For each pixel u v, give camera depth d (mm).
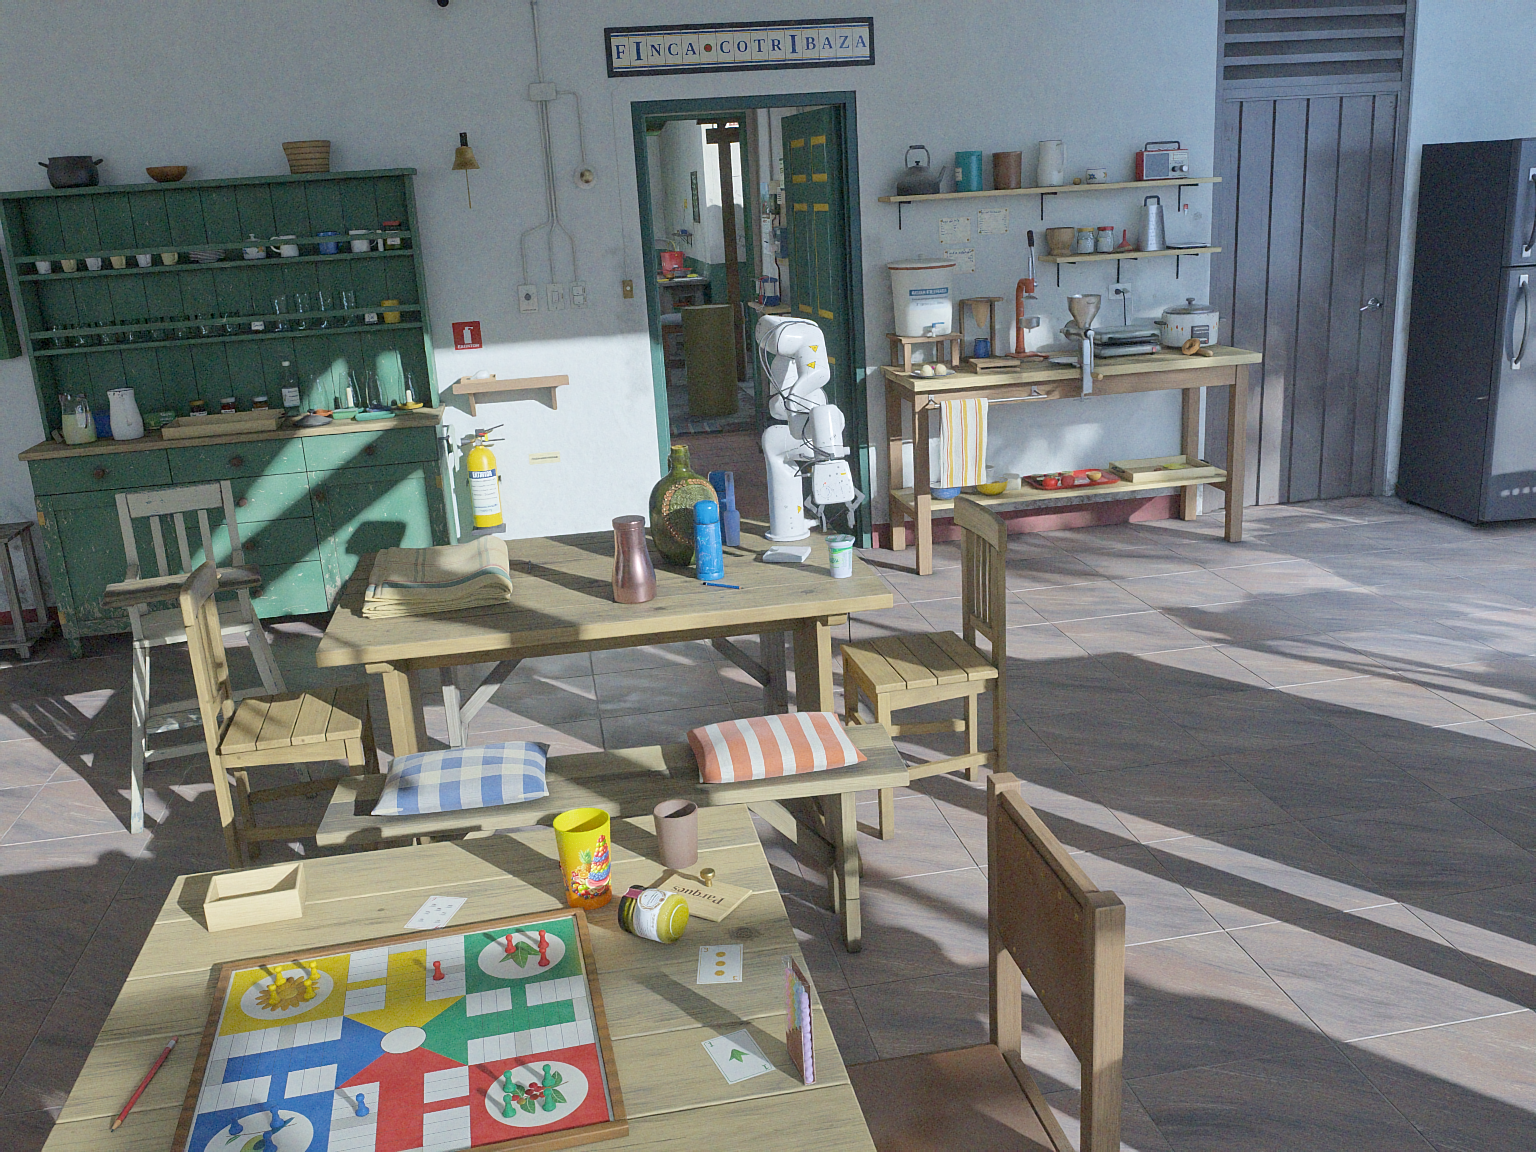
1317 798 3769
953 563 6243
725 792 2987
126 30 5419
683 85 5848
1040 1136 1860
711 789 3000
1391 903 3222
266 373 5855
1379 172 6550
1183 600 5527
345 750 3481
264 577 5636
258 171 5645
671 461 3551
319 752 3478
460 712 4223
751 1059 1580
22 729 4867
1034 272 6193
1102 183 6139
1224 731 4245
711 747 3062
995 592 3610
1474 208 6065
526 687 4989
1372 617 5193
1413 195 6570
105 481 5423
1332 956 3025
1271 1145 2458
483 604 3338
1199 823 3669
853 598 3239
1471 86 6471
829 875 3352
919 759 4177
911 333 6050
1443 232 6289
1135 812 3753
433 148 5741
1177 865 3458
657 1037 1633
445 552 3705
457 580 3401
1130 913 3250
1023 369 5943
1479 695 4401
